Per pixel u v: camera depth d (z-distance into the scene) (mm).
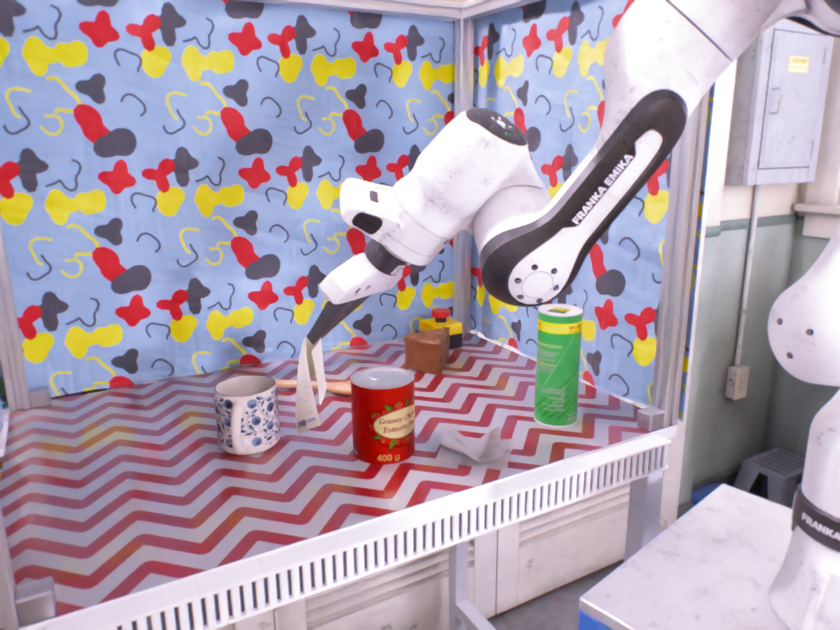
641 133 594
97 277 1119
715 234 1993
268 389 904
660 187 990
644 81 594
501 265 650
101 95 1062
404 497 799
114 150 1089
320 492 812
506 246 645
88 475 857
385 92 1304
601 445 931
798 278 2337
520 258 641
